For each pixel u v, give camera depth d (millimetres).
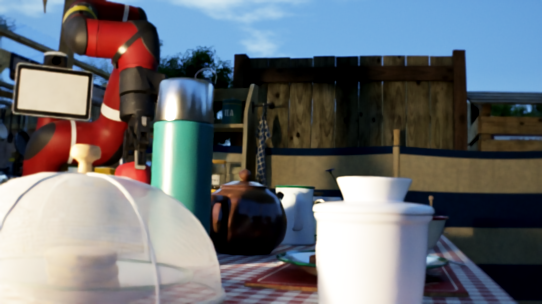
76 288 337
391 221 390
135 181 470
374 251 392
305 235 1065
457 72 2718
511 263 2480
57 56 1707
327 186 2699
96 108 6397
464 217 2558
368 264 392
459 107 2701
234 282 558
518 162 2513
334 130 2891
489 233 2525
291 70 2947
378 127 2822
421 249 405
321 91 2917
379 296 390
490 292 505
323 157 2718
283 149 2770
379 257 391
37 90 1614
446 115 2734
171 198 464
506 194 2517
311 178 2723
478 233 2538
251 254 844
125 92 1115
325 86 2913
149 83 1123
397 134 2642
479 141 2654
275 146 2955
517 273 2464
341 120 2875
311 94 2930
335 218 406
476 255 2532
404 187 421
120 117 1114
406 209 392
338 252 404
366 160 2668
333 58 2916
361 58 2877
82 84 1694
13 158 6547
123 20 1471
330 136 2882
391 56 2836
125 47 1118
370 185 413
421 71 2765
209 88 706
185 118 680
